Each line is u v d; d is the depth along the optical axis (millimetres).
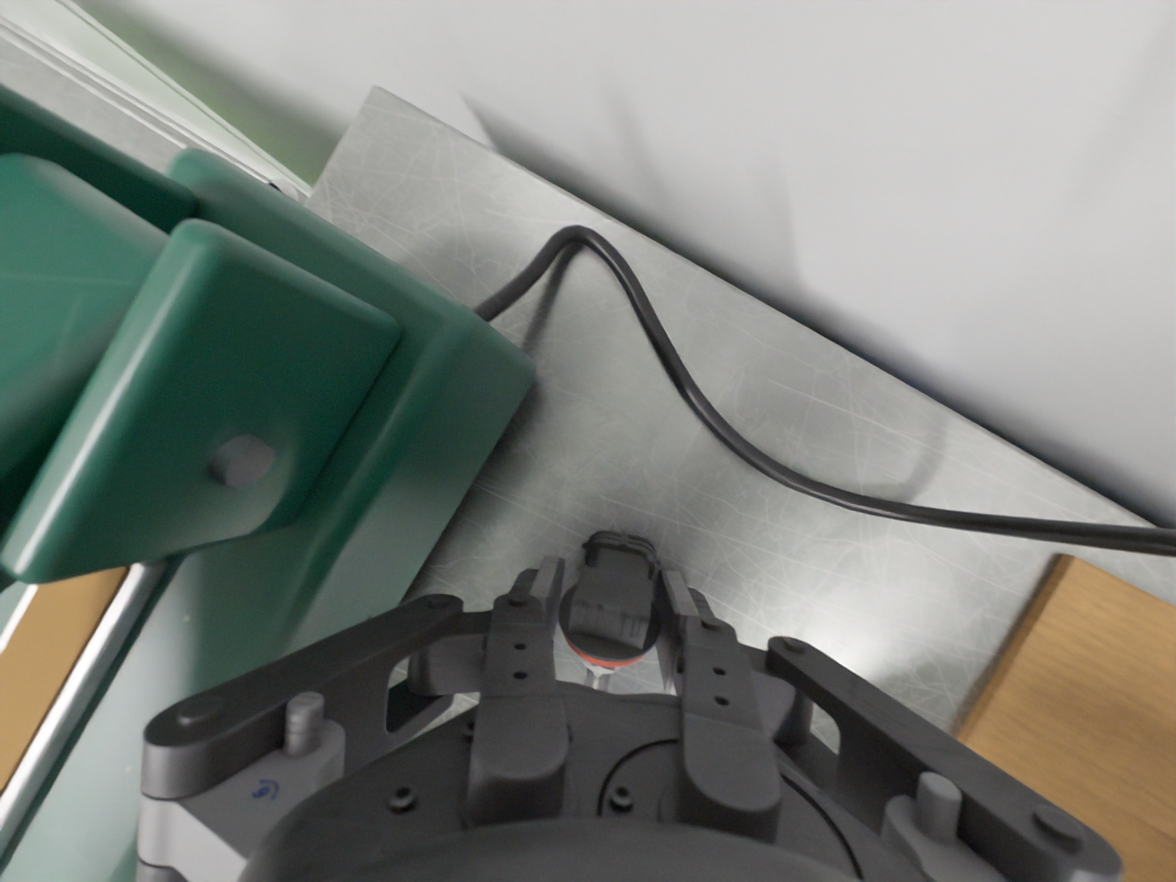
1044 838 60
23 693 95
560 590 152
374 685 86
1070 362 139
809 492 152
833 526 156
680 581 145
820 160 123
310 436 84
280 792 63
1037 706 145
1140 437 153
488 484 169
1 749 95
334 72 267
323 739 73
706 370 161
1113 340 122
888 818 70
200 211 99
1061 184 93
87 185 68
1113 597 143
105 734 99
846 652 155
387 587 138
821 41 94
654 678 162
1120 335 119
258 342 63
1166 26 65
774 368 159
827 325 207
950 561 152
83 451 53
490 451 154
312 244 96
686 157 155
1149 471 168
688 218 191
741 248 189
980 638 151
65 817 100
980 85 85
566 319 167
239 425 68
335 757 71
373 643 89
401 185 175
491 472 169
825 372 157
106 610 94
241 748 65
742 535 159
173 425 59
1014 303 130
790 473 152
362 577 116
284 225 97
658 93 135
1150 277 100
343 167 177
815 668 98
